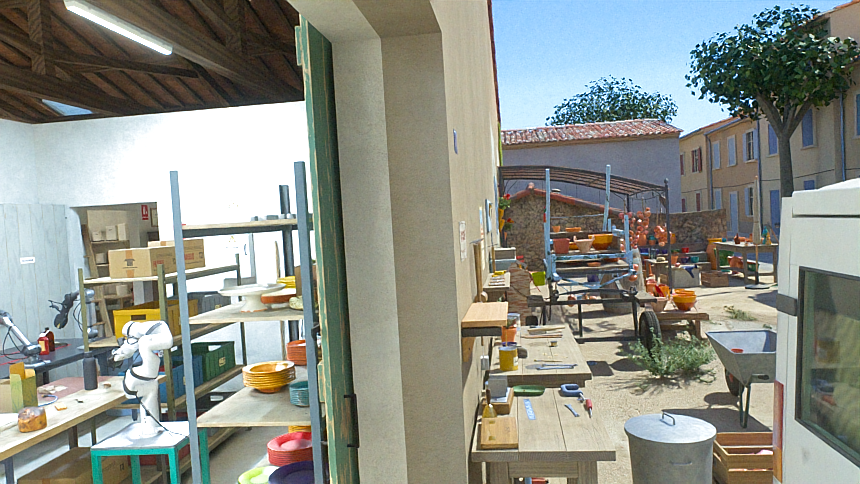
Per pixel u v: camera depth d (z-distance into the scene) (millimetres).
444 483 2260
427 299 2234
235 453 4873
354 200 2252
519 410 2745
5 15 9276
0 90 11291
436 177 2209
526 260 17152
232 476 4420
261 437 5211
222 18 6189
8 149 6276
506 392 2864
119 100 8109
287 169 6264
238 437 5245
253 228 3191
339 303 2240
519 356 3832
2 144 6205
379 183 2237
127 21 4629
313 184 2064
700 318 7591
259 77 6966
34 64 6842
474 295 3142
